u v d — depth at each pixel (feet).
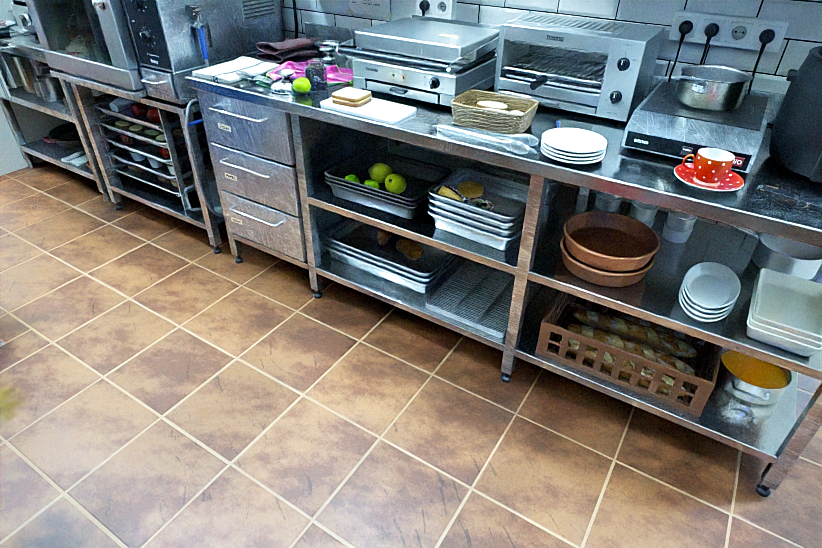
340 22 7.807
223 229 9.170
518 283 5.525
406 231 6.035
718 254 5.688
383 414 5.942
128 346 6.784
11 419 5.827
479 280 6.969
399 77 5.830
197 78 6.608
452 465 5.418
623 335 6.079
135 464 5.387
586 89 5.451
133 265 8.257
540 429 5.797
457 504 5.073
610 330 6.140
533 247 5.248
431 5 6.781
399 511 5.009
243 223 7.601
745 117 4.686
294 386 6.265
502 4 6.444
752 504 5.105
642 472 5.382
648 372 5.486
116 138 9.101
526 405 6.069
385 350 6.776
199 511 4.985
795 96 4.280
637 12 5.719
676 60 5.572
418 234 5.961
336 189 6.563
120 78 7.240
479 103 5.428
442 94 5.646
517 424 5.848
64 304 7.461
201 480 5.249
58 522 4.885
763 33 5.060
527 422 5.872
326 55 7.452
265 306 7.473
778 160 4.527
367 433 5.729
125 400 6.063
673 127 4.644
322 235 7.422
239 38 7.531
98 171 9.575
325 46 7.262
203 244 8.773
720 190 4.068
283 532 4.831
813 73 4.125
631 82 5.155
